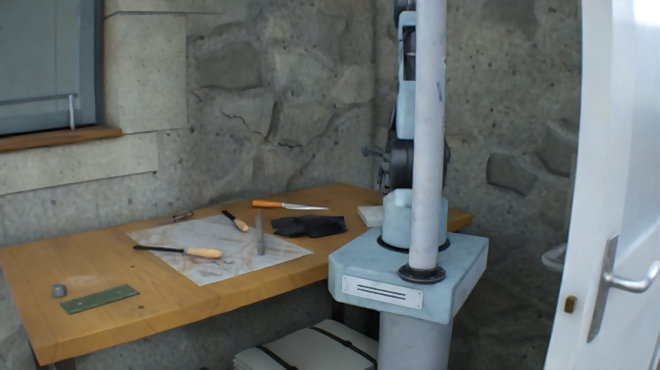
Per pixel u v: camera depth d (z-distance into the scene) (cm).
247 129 172.4
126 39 137.1
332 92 195.7
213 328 176.1
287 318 199.9
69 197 133.9
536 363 169.9
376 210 152.7
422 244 87.7
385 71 205.7
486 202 179.1
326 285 211.8
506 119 167.8
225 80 163.0
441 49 80.4
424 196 85.8
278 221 145.2
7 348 124.6
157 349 161.4
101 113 152.5
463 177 185.2
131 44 138.5
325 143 197.8
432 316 88.8
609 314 65.5
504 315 178.9
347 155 207.0
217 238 131.9
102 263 112.2
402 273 90.5
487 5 165.0
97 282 101.3
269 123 178.2
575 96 146.9
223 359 181.3
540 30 151.8
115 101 141.4
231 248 124.5
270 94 176.2
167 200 156.3
